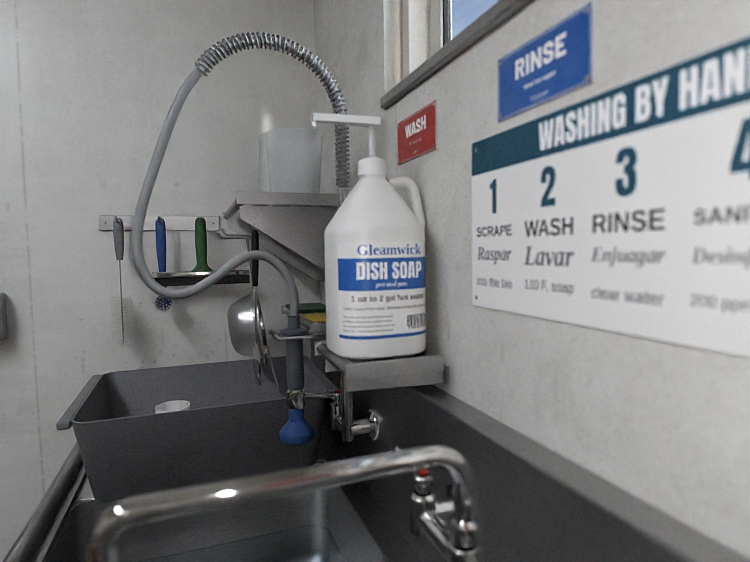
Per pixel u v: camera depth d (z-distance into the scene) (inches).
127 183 49.83
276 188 55.33
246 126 53.78
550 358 20.41
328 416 49.17
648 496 16.09
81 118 48.04
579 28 18.03
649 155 15.46
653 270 15.49
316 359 53.21
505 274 22.95
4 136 45.82
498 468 21.23
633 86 15.92
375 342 27.07
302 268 53.83
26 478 47.93
